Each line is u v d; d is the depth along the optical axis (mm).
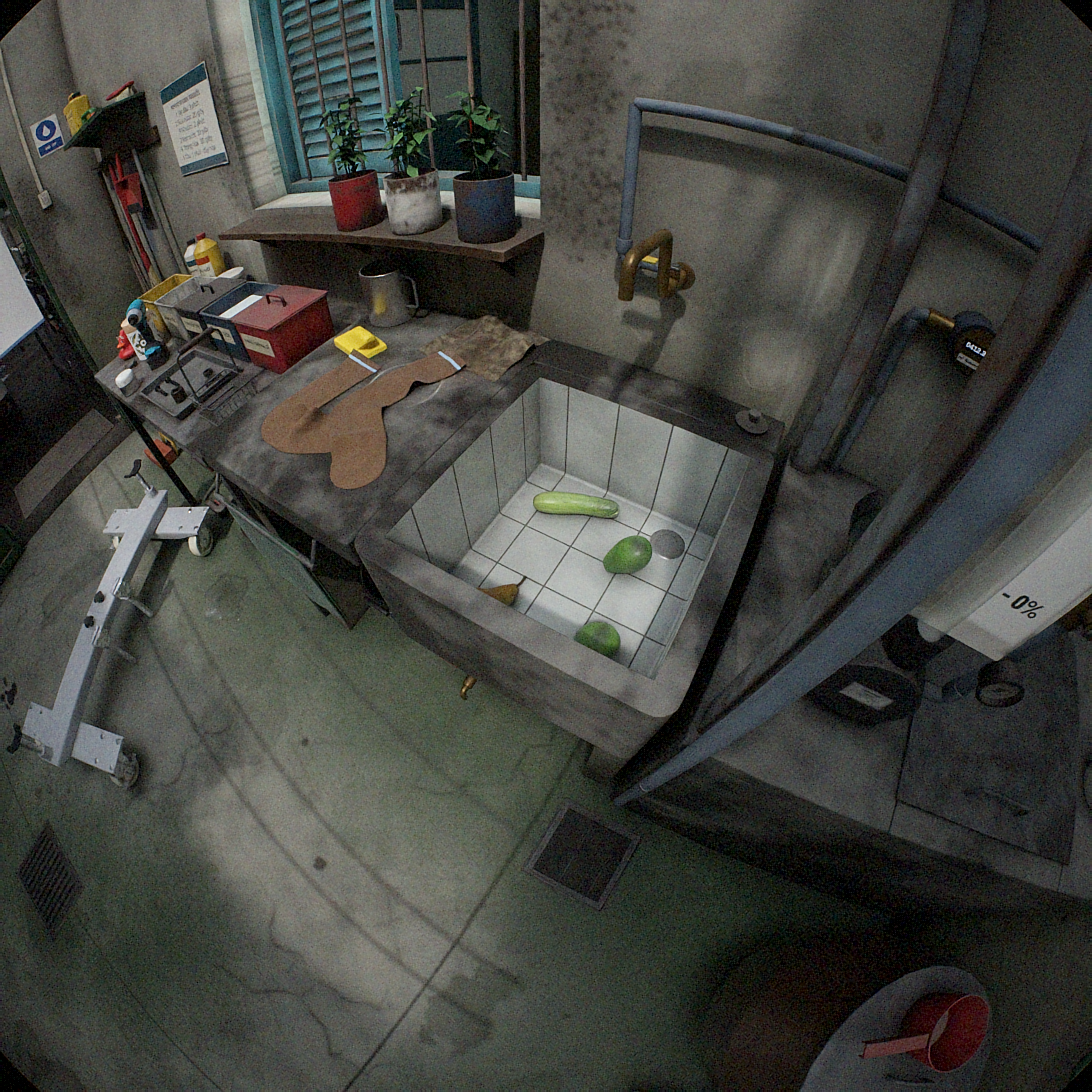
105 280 1499
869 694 451
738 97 428
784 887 971
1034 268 104
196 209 1110
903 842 432
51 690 1181
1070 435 88
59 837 876
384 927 922
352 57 697
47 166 886
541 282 840
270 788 1112
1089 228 65
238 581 1507
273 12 597
